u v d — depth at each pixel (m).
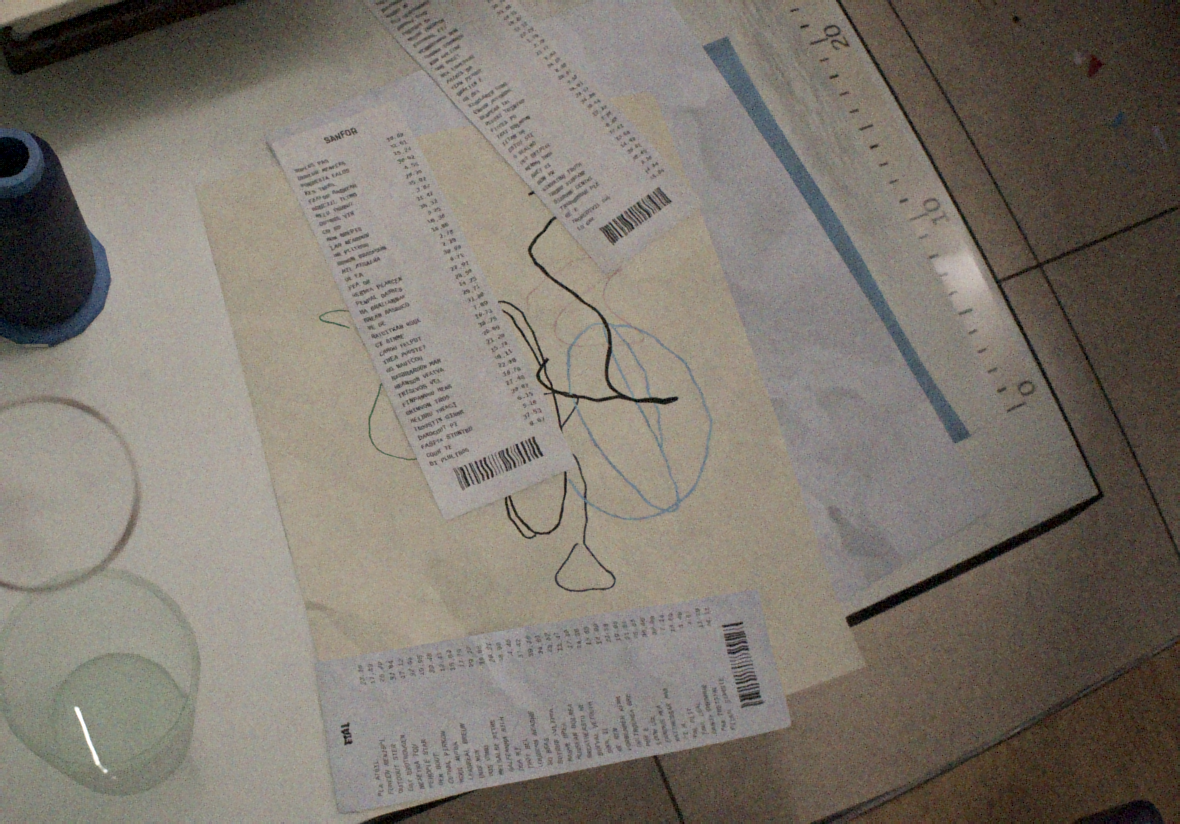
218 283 0.706
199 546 0.669
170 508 0.674
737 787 1.380
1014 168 1.579
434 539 0.667
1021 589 1.432
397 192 0.717
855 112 0.733
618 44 0.744
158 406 0.689
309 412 0.686
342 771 0.637
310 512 0.672
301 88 0.738
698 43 0.744
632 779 1.385
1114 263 1.543
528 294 0.700
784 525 0.667
